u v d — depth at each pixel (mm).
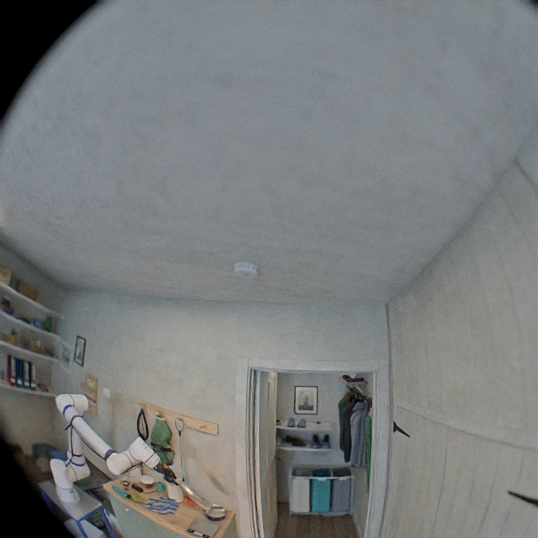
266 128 331
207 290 1196
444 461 474
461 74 180
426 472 550
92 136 217
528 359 281
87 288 1340
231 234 664
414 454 695
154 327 1287
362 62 207
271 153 388
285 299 1311
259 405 1221
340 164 416
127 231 593
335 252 772
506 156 303
